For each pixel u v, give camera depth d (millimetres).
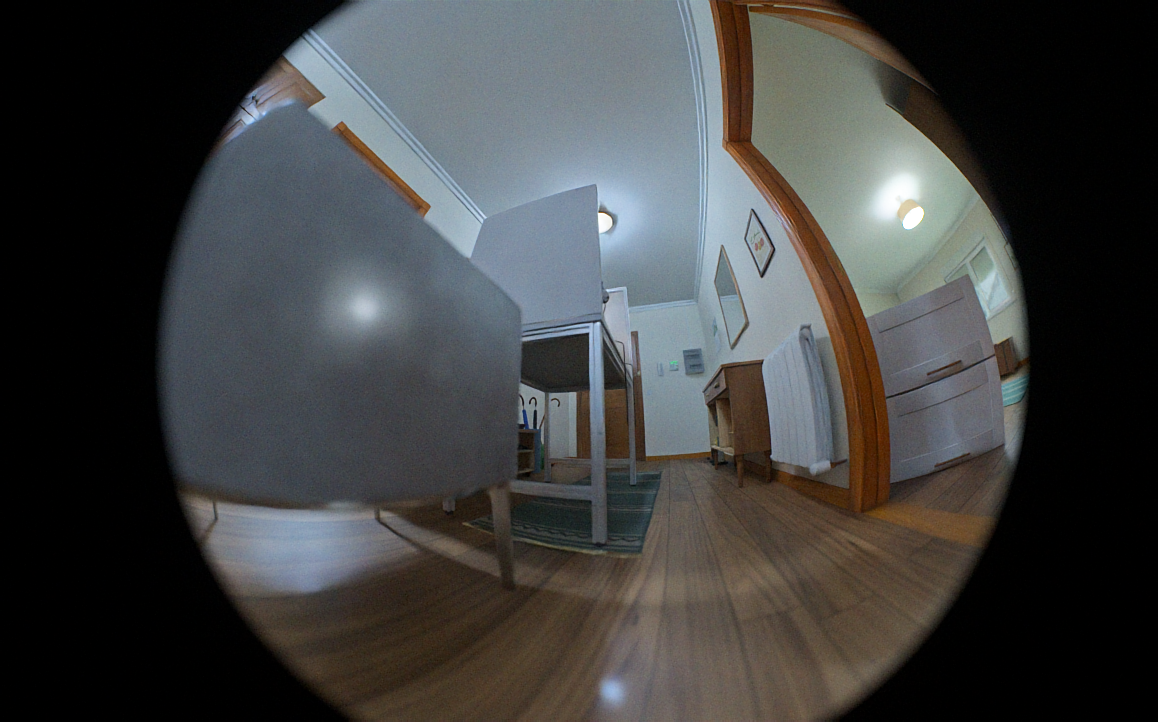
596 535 684
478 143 1363
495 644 200
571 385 1991
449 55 538
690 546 607
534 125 1295
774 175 819
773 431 1042
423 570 376
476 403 395
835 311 605
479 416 398
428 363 302
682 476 1908
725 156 1155
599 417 805
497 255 1175
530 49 660
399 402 248
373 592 211
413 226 273
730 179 1241
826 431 646
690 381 3583
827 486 618
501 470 438
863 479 416
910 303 427
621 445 3631
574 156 1616
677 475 1986
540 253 1086
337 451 153
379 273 222
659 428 3525
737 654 139
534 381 1829
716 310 2618
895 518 224
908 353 447
